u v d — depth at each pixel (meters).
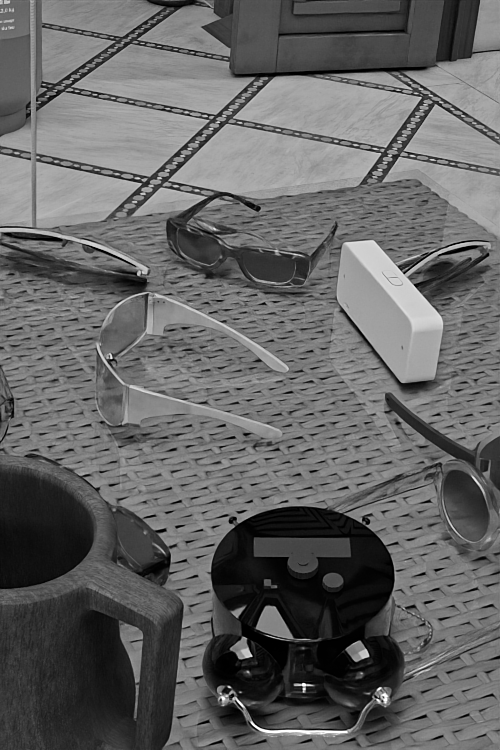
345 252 1.228
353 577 0.838
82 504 0.695
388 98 3.939
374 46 4.069
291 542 0.860
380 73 4.113
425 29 4.093
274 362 1.149
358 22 4.039
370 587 0.832
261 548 0.856
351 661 0.796
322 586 0.833
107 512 0.686
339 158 3.545
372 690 0.798
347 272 1.228
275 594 0.828
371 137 3.682
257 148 3.561
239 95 3.874
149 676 0.646
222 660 0.799
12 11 3.336
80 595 0.643
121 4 4.490
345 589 0.831
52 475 0.705
